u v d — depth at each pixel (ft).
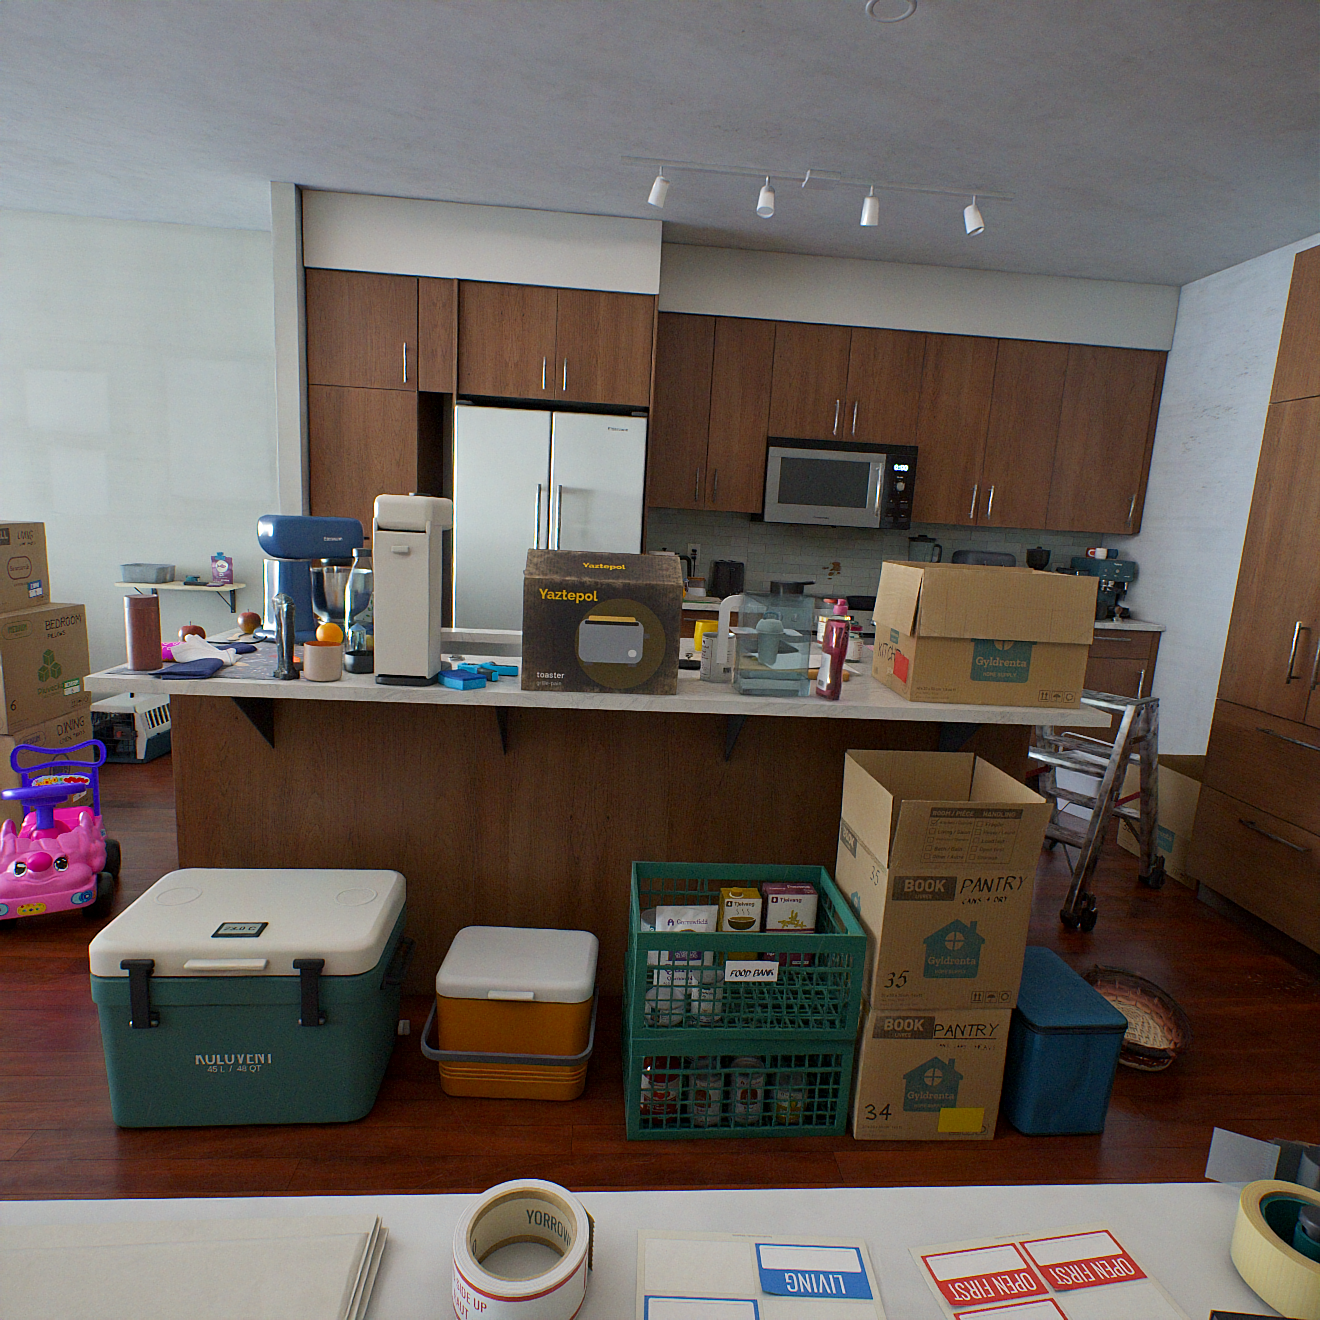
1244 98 7.800
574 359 12.190
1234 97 7.792
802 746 7.177
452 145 9.791
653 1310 1.983
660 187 9.867
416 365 12.034
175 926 5.549
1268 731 8.828
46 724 10.220
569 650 6.029
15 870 7.747
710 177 10.293
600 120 8.959
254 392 13.814
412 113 9.042
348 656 6.300
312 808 6.937
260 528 7.258
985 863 5.529
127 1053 5.438
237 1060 5.530
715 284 12.989
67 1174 5.213
